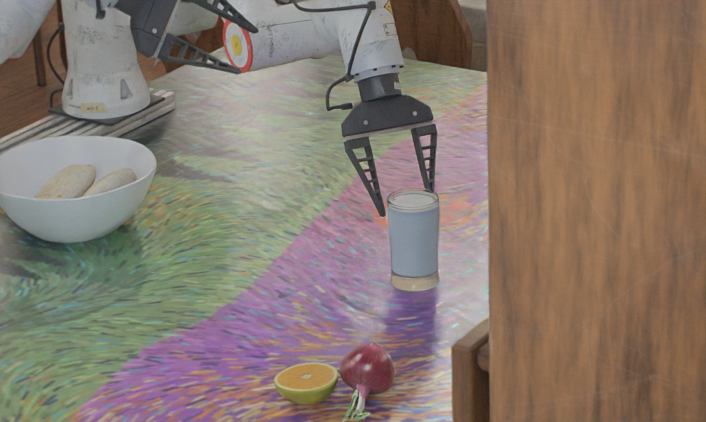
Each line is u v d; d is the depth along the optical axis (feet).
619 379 3.743
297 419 6.980
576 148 3.604
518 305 3.834
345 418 6.949
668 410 3.696
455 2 11.461
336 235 8.551
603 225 3.631
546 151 3.650
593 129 3.564
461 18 11.479
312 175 9.244
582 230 3.666
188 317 7.819
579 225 3.666
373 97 7.935
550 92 3.594
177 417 7.027
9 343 7.653
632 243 3.604
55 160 9.013
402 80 10.523
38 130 9.727
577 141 3.597
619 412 3.774
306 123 9.935
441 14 11.516
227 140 9.744
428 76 10.571
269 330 7.678
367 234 8.548
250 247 8.463
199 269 8.262
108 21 9.640
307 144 9.645
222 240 8.547
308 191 9.054
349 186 9.093
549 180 3.671
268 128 9.887
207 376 7.324
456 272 8.130
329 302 7.902
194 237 8.591
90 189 8.403
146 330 7.720
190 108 10.226
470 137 9.649
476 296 7.900
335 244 8.458
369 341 7.135
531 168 3.688
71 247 8.538
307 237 8.542
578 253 3.692
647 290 3.622
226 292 8.031
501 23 3.606
